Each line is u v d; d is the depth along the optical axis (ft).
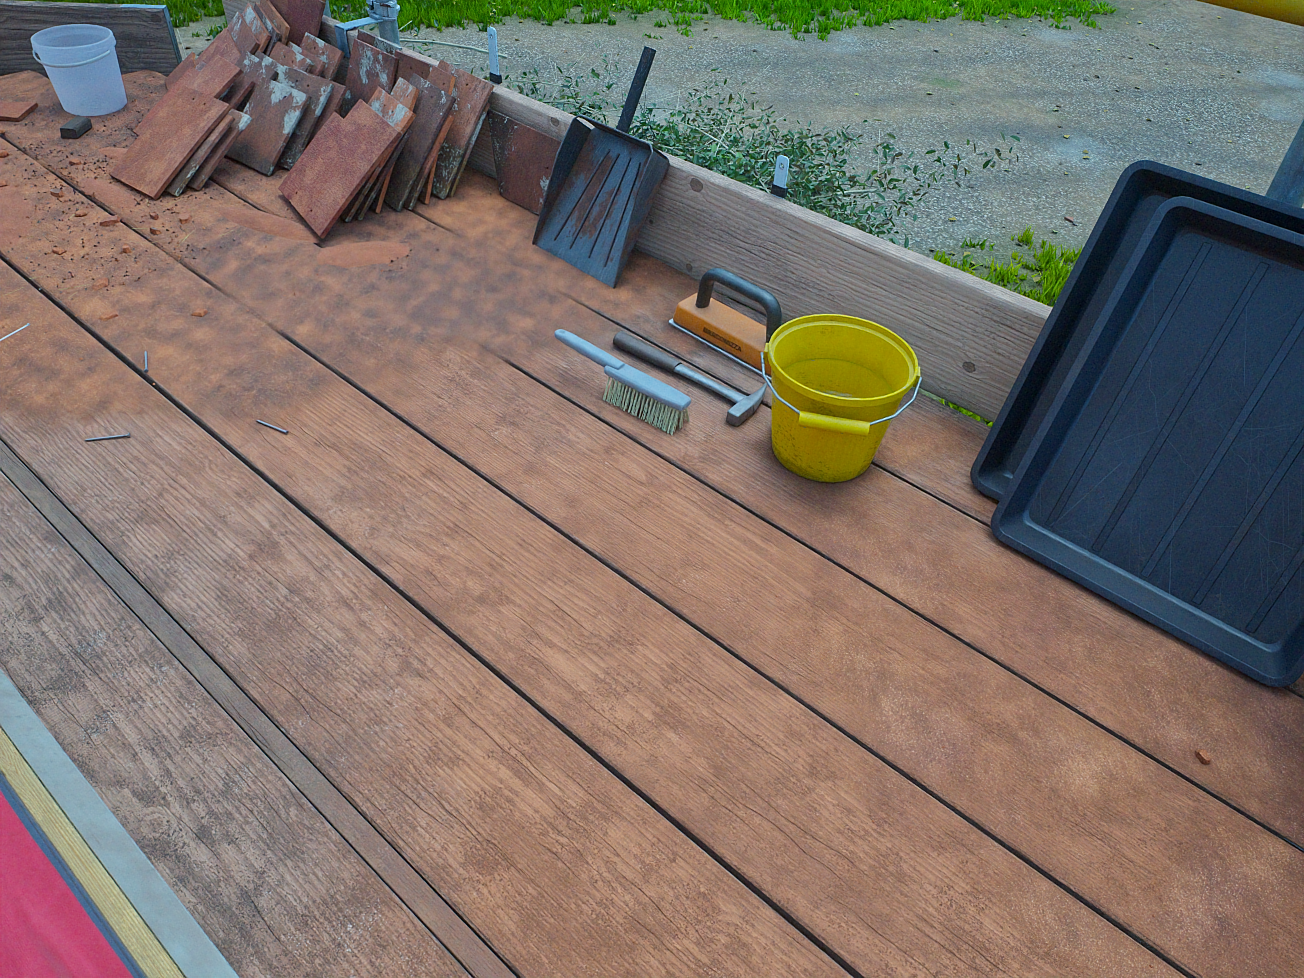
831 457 4.702
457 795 3.474
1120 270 4.527
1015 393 4.686
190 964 1.904
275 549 4.308
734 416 5.117
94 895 1.961
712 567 4.384
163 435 4.836
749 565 4.406
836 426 4.410
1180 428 4.262
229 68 7.140
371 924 3.119
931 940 3.187
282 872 3.229
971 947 3.178
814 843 3.417
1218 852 3.479
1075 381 4.322
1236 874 3.420
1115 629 4.248
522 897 3.213
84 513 4.404
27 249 6.053
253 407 5.040
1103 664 4.094
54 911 1.839
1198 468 4.239
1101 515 4.487
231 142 6.807
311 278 5.995
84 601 4.028
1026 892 3.325
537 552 4.389
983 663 4.060
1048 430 4.408
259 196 6.758
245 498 4.537
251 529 4.390
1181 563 4.320
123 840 2.124
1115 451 4.422
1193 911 3.310
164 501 4.491
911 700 3.897
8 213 6.340
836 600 4.278
